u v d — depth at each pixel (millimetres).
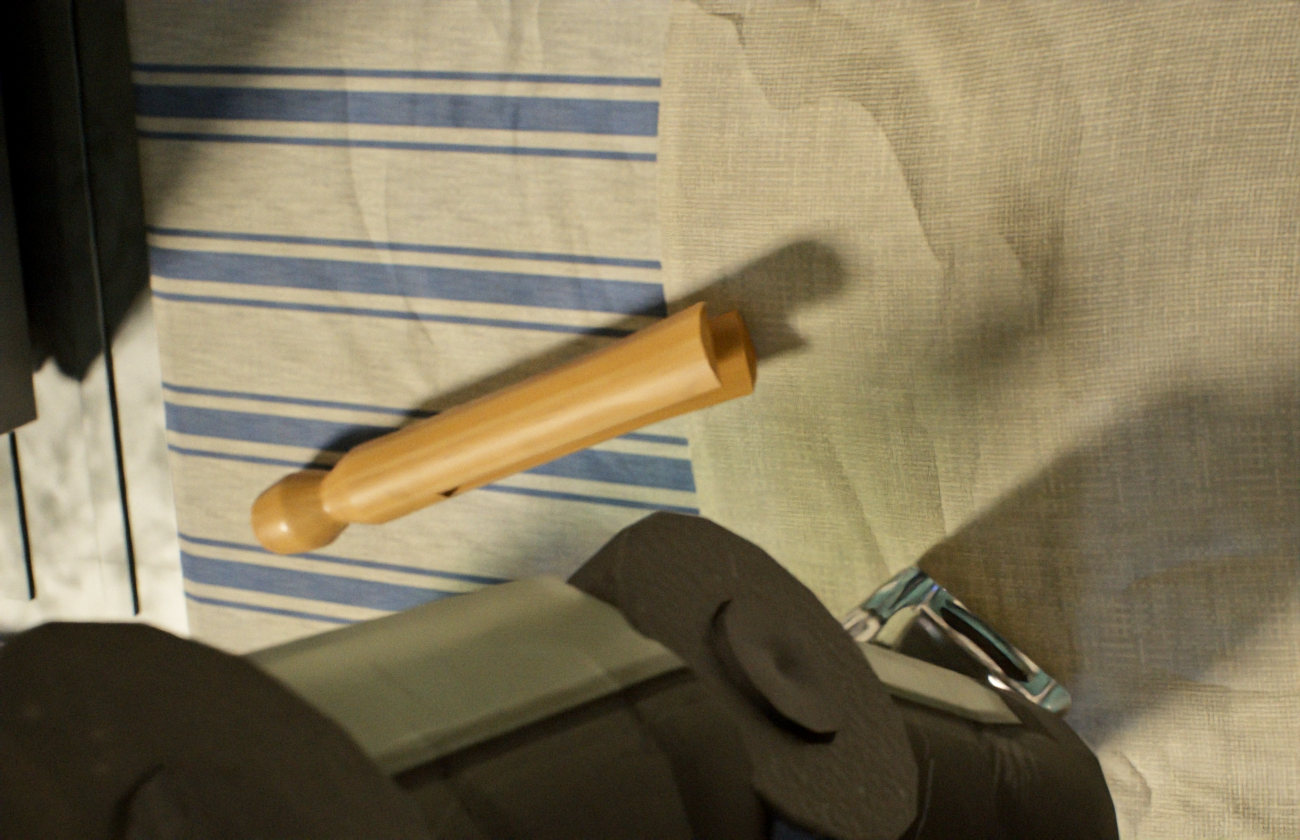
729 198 364
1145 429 350
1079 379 351
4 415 437
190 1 394
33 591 475
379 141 388
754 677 85
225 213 406
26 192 441
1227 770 363
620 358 365
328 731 64
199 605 439
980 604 371
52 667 57
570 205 378
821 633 93
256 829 58
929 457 366
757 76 355
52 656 57
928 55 343
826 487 375
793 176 359
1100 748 371
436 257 391
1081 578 363
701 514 386
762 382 373
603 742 74
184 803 57
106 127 428
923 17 341
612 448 390
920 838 92
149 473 452
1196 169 332
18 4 426
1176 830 369
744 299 369
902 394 364
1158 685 363
